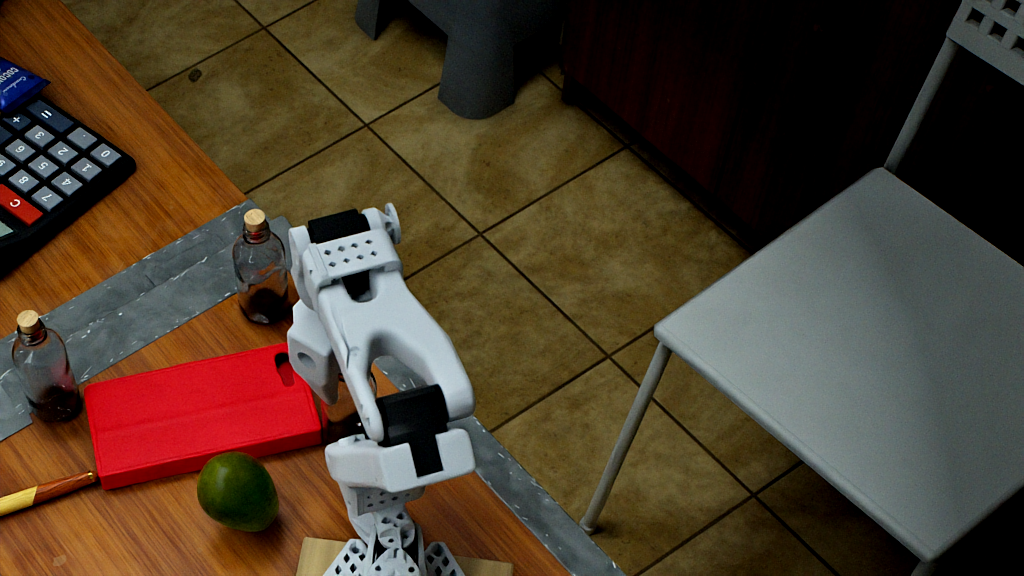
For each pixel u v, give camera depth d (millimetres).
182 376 1074
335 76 2472
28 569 1026
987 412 1524
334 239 827
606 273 2220
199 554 1021
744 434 2060
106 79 1293
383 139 2392
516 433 2091
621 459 1844
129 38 2557
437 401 762
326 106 2439
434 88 2440
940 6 1642
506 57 2329
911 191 1677
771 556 1963
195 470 1054
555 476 2050
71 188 1206
